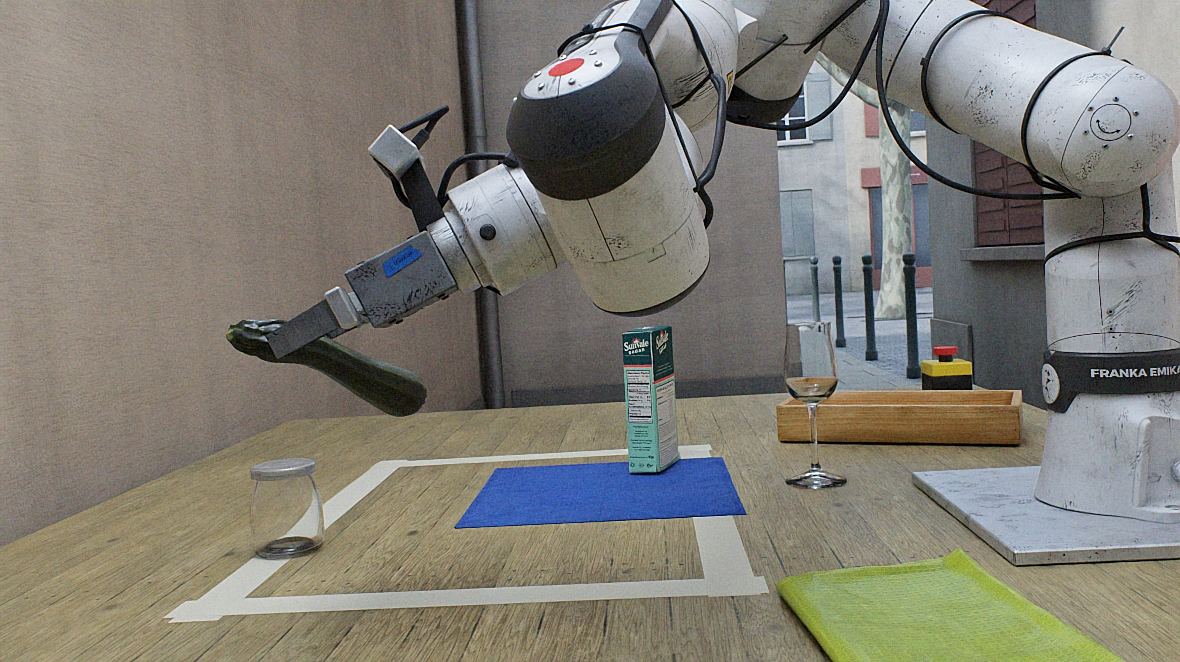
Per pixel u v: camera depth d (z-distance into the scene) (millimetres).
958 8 913
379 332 2890
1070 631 594
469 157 714
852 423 1317
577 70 591
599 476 1215
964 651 596
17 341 1236
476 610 760
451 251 709
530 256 710
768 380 4595
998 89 878
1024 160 884
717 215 4575
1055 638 593
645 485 1149
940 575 727
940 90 917
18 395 1231
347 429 1745
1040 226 4763
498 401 4548
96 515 1178
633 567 843
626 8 722
